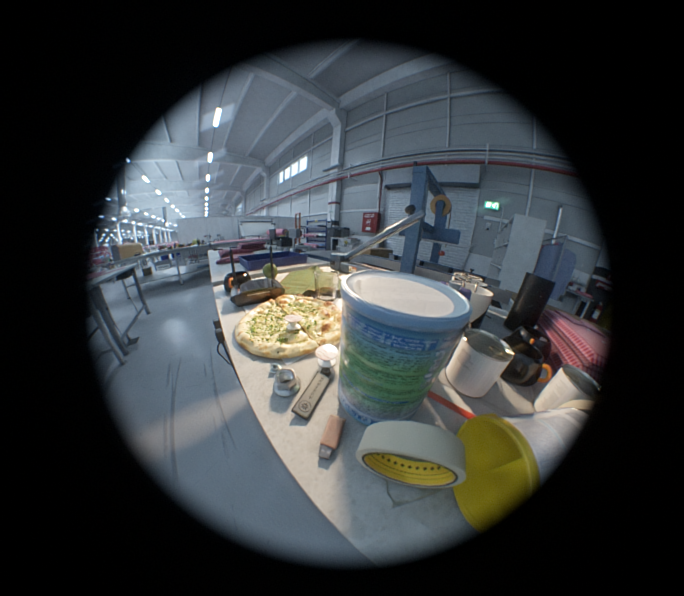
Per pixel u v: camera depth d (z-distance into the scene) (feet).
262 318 1.202
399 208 14.798
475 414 0.555
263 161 30.409
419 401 0.486
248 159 27.831
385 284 0.509
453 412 0.583
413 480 0.328
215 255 4.805
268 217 23.826
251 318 1.167
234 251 4.364
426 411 0.602
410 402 0.450
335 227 20.311
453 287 0.568
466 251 11.662
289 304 1.417
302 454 0.424
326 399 0.652
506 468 0.190
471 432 0.358
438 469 0.315
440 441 0.258
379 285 0.494
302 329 1.113
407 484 0.330
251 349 0.844
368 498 0.308
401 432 0.297
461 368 0.668
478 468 0.266
